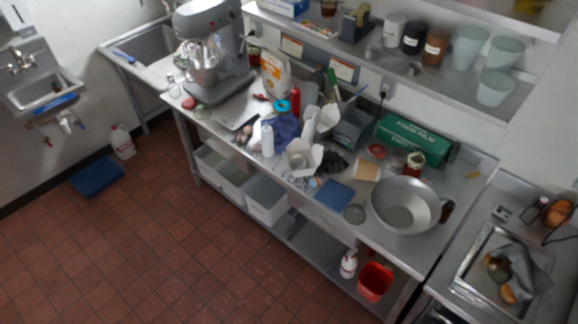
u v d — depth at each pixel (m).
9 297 2.204
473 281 1.369
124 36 2.568
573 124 1.344
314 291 2.231
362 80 1.903
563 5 1.071
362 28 1.561
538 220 1.573
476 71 1.396
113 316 2.129
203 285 2.256
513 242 1.477
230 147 1.844
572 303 1.332
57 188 2.768
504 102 1.269
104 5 2.398
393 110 1.854
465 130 1.663
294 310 2.153
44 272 2.312
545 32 0.979
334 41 1.545
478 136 1.636
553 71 1.288
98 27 2.438
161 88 2.142
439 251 1.429
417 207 1.542
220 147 1.947
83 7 2.307
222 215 2.604
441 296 1.350
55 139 2.592
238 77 2.149
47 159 2.619
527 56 1.316
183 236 2.489
